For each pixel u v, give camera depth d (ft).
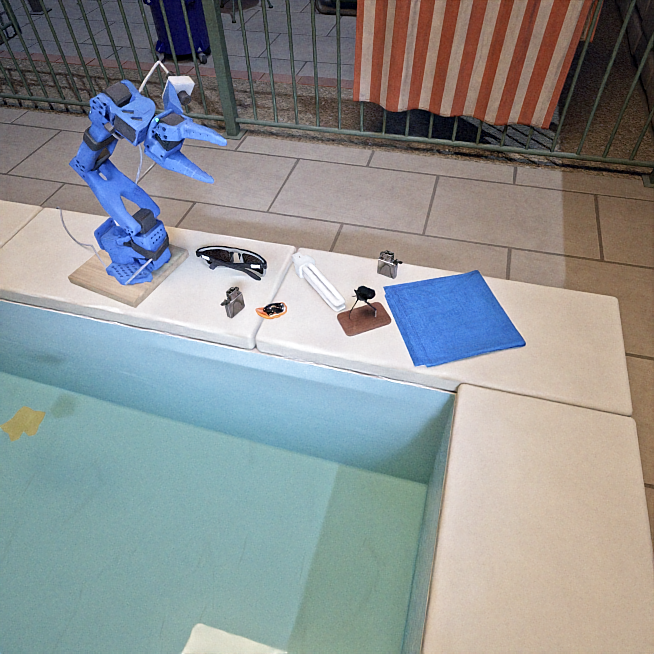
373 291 2.631
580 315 2.800
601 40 9.902
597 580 1.906
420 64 6.302
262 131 7.874
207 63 9.727
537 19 5.617
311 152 7.391
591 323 2.758
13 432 2.738
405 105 6.619
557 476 2.184
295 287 3.020
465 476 2.197
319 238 6.054
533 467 2.215
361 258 3.177
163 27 9.281
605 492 2.131
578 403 2.437
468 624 1.823
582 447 2.271
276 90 8.846
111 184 2.651
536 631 1.802
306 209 6.454
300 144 7.555
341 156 7.292
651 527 3.694
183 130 2.166
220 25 6.684
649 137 7.391
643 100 8.233
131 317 2.947
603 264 5.597
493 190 6.609
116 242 2.934
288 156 7.346
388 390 2.778
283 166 7.164
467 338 2.696
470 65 6.143
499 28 5.777
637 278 5.432
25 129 8.157
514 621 1.825
